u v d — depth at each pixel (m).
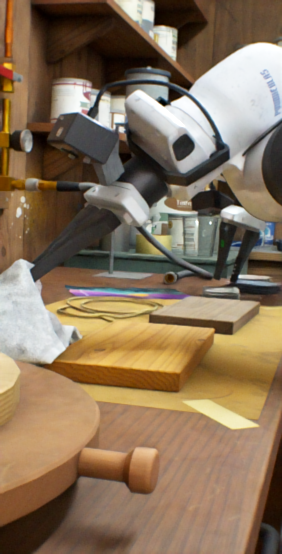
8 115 1.380
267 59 0.703
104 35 1.769
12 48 1.458
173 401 0.576
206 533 0.344
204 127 0.684
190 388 0.620
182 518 0.359
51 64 1.659
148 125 0.645
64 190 1.364
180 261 1.481
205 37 2.609
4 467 0.310
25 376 0.473
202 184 0.707
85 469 0.339
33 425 0.370
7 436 0.351
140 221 0.653
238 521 0.359
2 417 0.364
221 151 0.678
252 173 0.695
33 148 1.596
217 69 0.712
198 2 2.385
